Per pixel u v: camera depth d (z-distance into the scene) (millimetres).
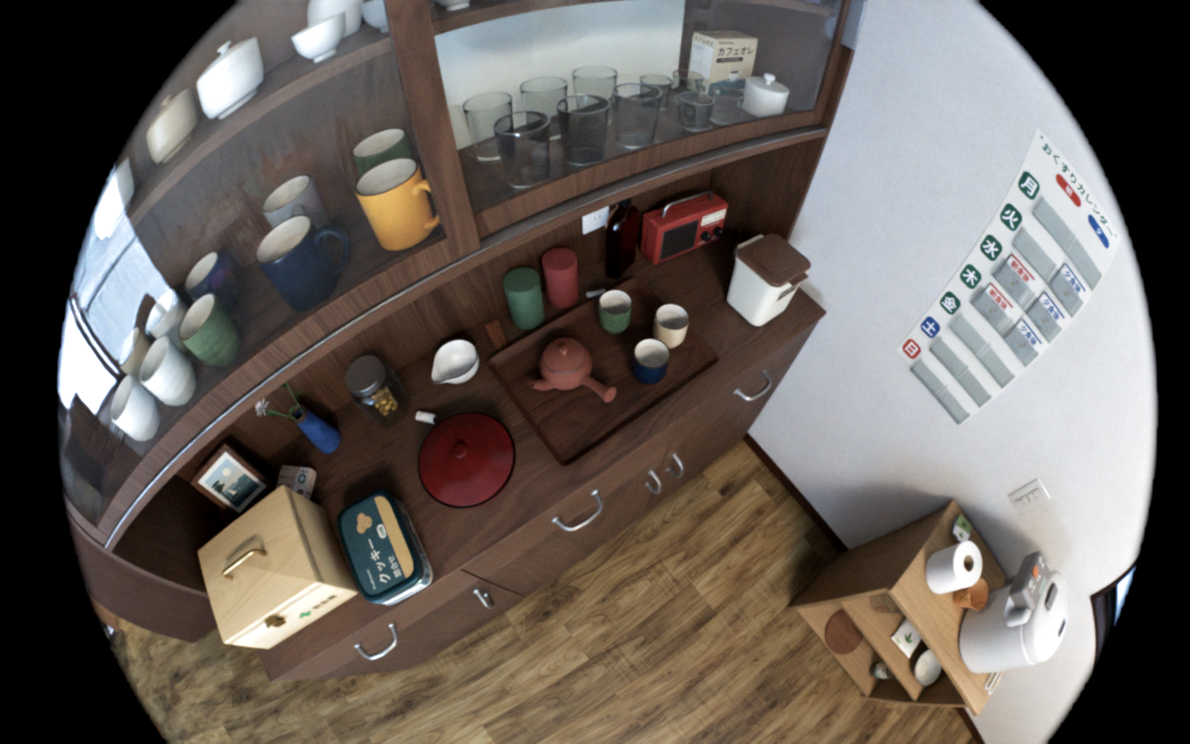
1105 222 247
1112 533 397
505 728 1227
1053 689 558
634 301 975
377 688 1256
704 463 1509
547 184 477
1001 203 486
